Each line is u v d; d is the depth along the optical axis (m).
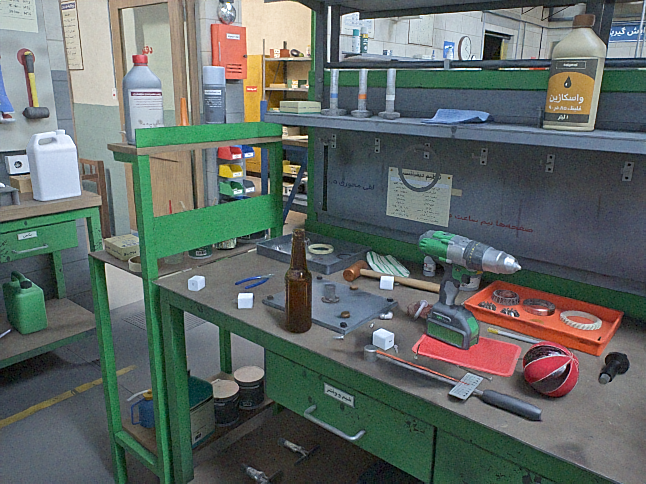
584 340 1.078
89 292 3.119
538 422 0.856
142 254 1.435
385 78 1.560
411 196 1.551
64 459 2.013
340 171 1.704
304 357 1.115
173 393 1.511
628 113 1.183
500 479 0.872
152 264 1.447
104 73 4.431
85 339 2.947
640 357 1.070
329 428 1.058
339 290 1.358
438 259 1.095
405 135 1.522
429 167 1.494
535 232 1.339
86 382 2.528
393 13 1.795
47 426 2.203
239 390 1.926
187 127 1.448
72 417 2.264
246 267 1.551
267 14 7.786
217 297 1.331
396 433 0.998
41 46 2.614
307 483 1.615
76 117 4.906
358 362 1.031
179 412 1.526
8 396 2.406
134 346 2.879
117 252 1.591
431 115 1.448
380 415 1.015
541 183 1.304
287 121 1.519
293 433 1.844
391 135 1.552
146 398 1.817
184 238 1.514
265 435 1.831
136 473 1.948
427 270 1.499
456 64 1.436
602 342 1.057
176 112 3.614
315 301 1.287
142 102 1.368
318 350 1.075
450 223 1.488
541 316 1.244
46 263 2.889
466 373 0.999
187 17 3.407
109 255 1.635
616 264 1.232
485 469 0.887
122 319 3.197
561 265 1.349
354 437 1.030
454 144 1.430
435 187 1.494
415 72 1.493
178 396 1.511
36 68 2.616
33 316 2.518
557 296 1.290
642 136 1.012
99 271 1.659
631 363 1.046
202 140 1.495
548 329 1.121
